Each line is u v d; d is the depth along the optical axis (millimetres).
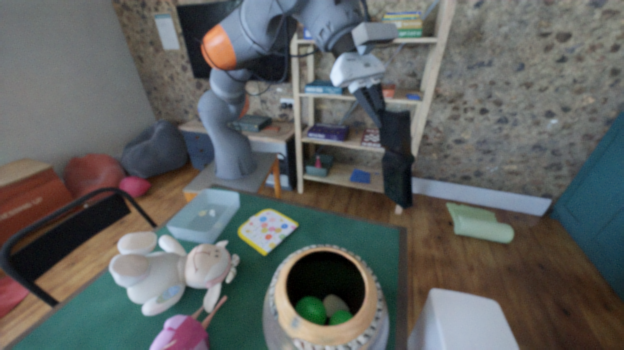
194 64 2124
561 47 1321
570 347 1037
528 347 1044
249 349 450
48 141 2027
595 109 1399
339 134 1725
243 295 546
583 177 1513
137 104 2702
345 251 448
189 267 524
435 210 1883
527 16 1302
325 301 487
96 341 464
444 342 396
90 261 1509
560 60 1348
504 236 1511
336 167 2134
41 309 1236
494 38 1407
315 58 1851
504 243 1571
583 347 1035
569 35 1282
